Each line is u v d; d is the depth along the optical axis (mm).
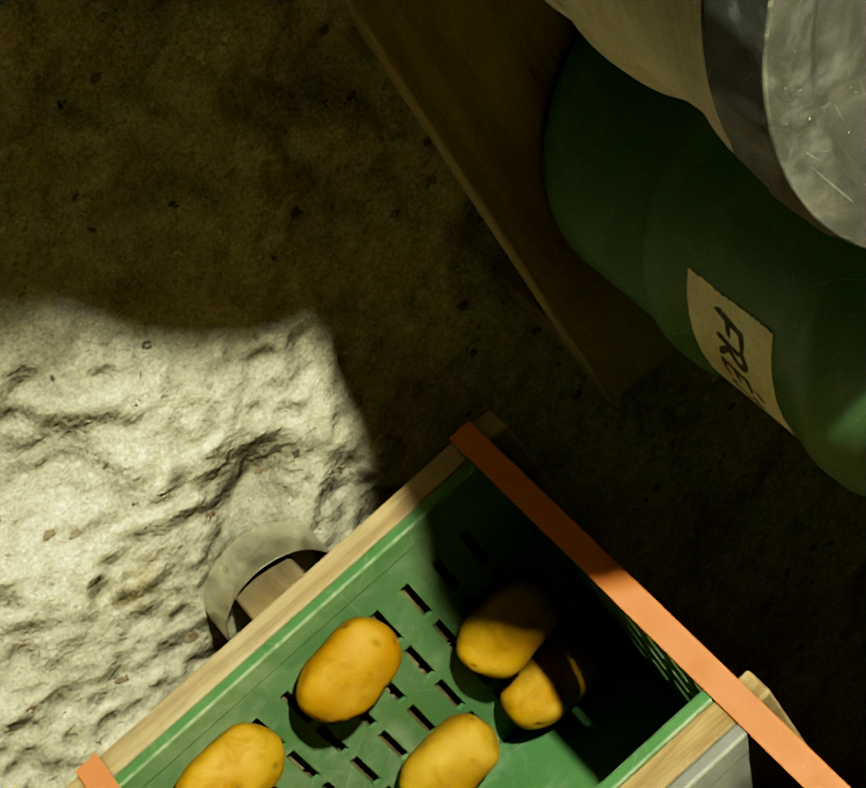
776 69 921
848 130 975
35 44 1404
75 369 1569
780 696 2345
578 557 1598
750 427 2051
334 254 1645
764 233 1343
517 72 1478
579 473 1948
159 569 1724
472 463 1687
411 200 1657
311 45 1525
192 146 1517
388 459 1801
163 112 1488
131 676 1775
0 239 1472
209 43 1477
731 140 988
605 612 1851
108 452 1629
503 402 1841
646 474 2003
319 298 1661
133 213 1521
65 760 1787
